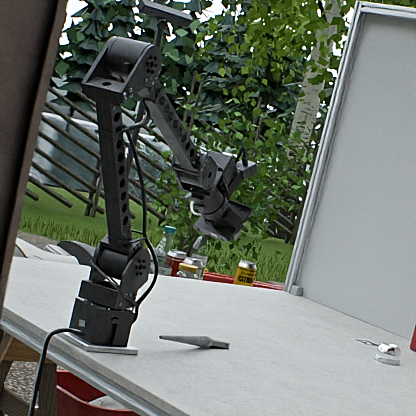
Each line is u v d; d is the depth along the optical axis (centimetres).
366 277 345.1
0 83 51.1
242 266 410.7
